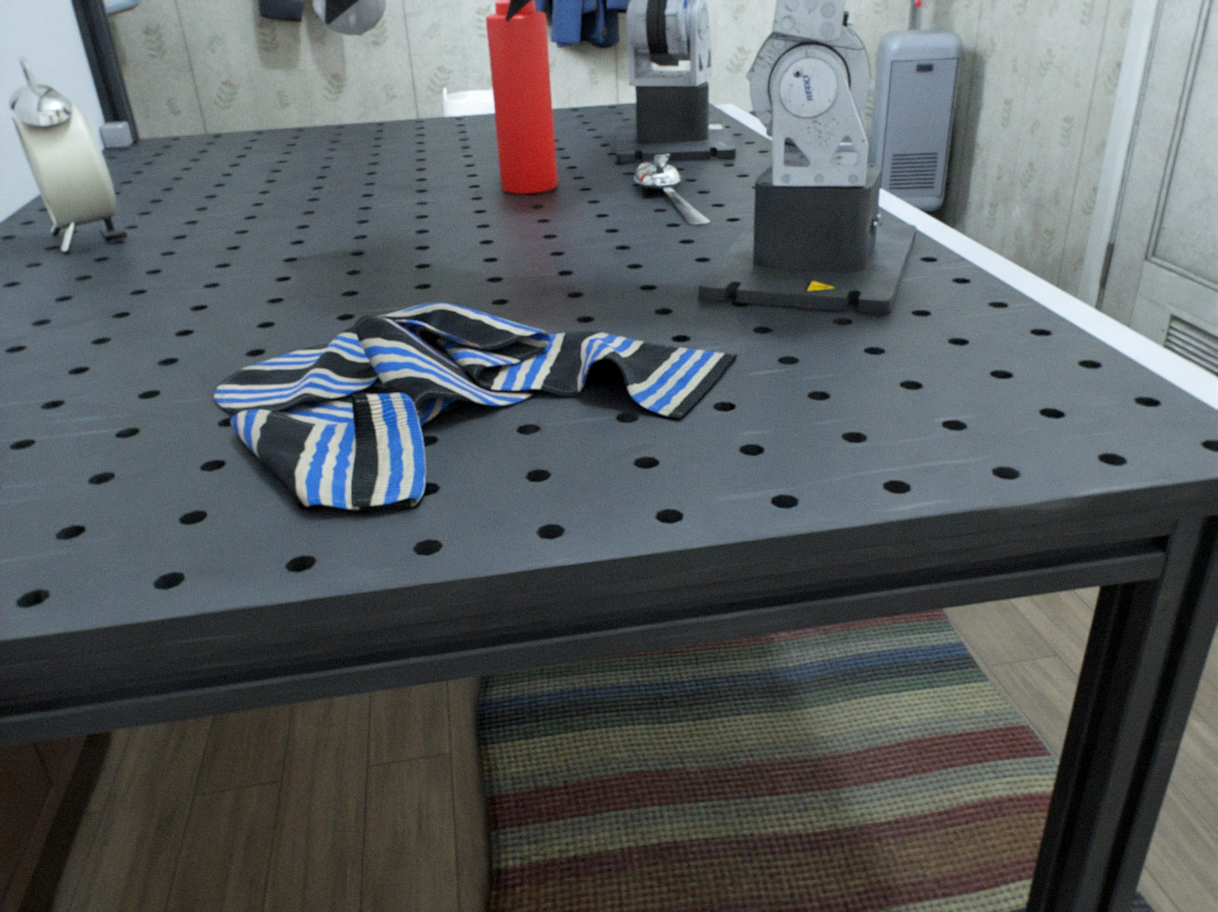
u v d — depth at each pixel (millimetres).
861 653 1434
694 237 811
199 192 1029
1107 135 2190
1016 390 534
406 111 2579
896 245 737
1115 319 2239
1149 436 482
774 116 653
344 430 517
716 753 1279
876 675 1392
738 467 473
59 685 408
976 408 517
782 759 1265
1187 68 1945
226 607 393
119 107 1271
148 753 1332
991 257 741
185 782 1283
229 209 961
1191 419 496
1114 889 599
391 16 2471
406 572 409
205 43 2427
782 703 1353
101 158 829
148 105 2467
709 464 477
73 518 459
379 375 549
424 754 1307
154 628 390
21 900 1047
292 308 701
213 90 2477
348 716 1376
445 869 1147
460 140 1223
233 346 641
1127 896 602
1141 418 499
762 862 1130
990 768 1232
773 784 1230
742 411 526
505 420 529
